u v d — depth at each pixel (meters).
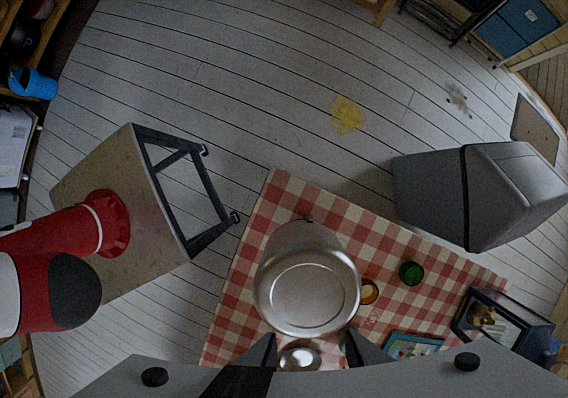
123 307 1.168
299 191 0.491
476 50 1.276
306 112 1.195
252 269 0.497
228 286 0.494
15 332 0.109
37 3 0.548
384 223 0.522
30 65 0.709
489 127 1.348
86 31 0.903
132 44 0.991
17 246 0.207
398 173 1.212
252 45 1.110
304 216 0.484
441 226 0.873
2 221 0.763
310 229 0.343
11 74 0.562
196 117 1.121
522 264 1.541
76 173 0.473
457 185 0.734
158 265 0.541
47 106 0.922
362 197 1.285
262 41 1.114
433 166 0.867
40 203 0.991
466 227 0.704
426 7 1.197
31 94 0.737
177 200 1.157
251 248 0.491
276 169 0.480
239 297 0.500
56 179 1.003
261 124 1.173
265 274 0.266
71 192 0.476
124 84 1.022
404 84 1.242
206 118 1.129
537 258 1.570
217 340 0.506
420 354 0.578
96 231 0.413
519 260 1.528
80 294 0.213
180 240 0.561
